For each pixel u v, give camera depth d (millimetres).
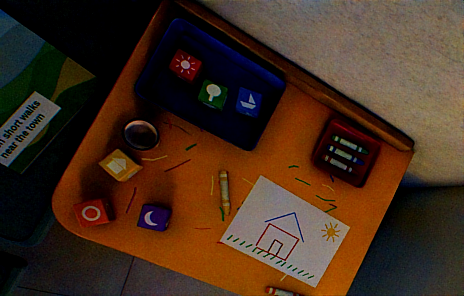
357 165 819
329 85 728
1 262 656
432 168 944
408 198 1233
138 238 681
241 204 741
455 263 839
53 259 1035
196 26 684
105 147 650
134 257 1106
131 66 653
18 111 641
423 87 572
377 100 695
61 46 658
